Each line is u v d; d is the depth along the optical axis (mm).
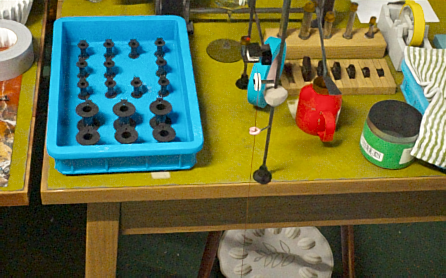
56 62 1307
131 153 1166
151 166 1211
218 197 1233
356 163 1272
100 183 1194
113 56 1414
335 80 1401
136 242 2025
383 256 2054
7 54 1342
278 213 1343
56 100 1234
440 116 1270
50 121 1196
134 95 1336
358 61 1450
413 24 1426
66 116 1285
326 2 1491
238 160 1256
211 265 1880
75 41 1433
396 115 1309
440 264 2048
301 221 1366
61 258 1968
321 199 1329
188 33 1500
